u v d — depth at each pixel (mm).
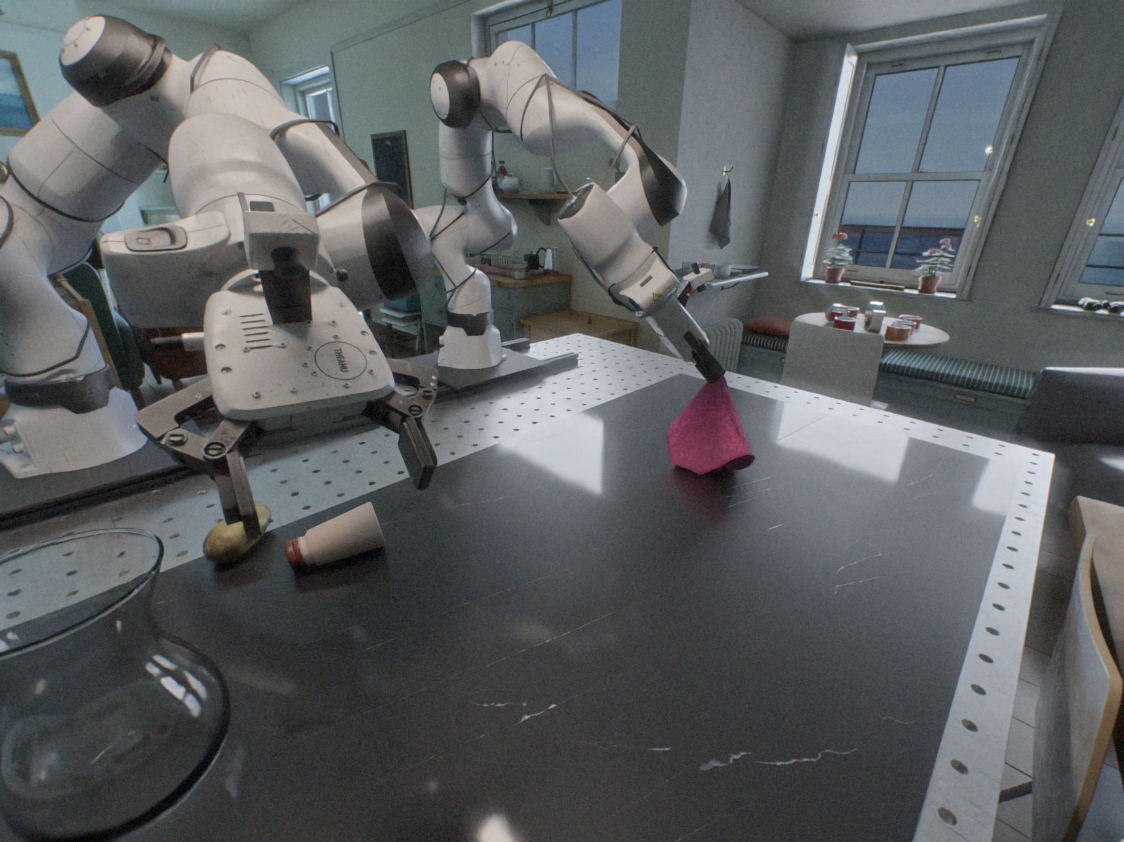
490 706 452
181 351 3041
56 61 3772
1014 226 2526
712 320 3104
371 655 500
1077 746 530
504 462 878
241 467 261
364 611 554
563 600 575
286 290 305
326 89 4544
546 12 2676
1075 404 1792
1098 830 700
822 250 3301
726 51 2394
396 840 356
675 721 442
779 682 480
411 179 3774
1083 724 521
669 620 550
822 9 2411
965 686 483
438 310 3136
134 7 4223
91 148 632
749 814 375
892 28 2620
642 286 695
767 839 361
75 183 645
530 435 983
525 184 2861
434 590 585
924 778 401
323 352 312
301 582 594
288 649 505
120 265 291
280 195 356
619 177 2387
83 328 747
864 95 2962
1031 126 2387
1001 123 2613
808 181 3086
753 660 503
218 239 312
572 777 397
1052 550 1973
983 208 2707
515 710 449
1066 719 578
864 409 1152
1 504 674
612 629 537
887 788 394
